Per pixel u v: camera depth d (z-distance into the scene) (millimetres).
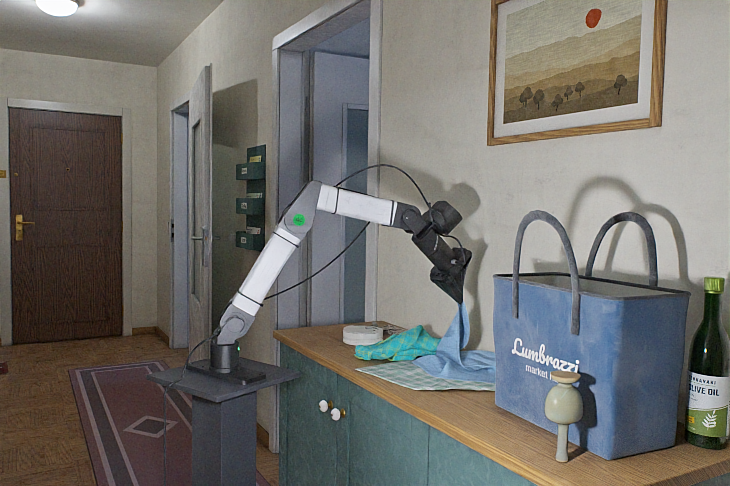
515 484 995
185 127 5137
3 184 5111
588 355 986
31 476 2761
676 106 1163
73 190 5387
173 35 4566
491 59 1594
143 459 2953
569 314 1019
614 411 950
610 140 1295
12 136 5136
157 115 5662
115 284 5604
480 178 1665
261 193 3179
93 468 2845
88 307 5505
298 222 1312
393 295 2067
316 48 3173
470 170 1702
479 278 1674
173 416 3551
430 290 1878
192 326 4075
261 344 3236
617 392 951
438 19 1823
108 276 5571
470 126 1699
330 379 1596
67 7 3745
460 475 1121
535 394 1110
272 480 2766
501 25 1573
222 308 3871
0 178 5098
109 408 3668
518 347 1144
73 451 3044
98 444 3124
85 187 5432
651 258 1081
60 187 5336
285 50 2955
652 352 972
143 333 5736
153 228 5735
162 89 5443
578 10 1355
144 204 5682
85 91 5383
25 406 3690
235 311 1306
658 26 1175
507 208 1574
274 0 3004
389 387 1329
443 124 1809
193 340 4016
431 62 1858
